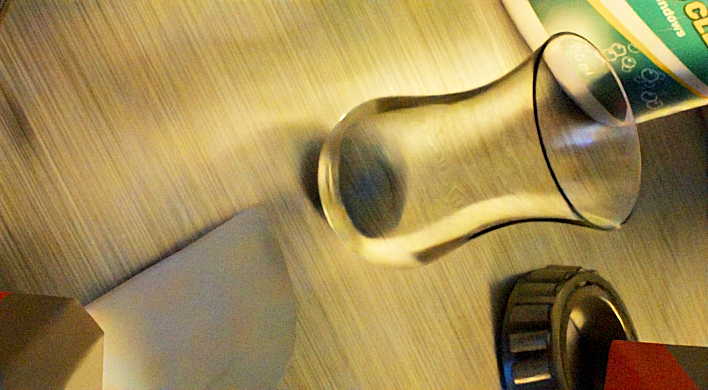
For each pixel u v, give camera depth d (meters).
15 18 0.416
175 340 0.423
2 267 0.395
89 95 0.431
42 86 0.419
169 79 0.457
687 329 0.672
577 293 0.567
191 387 0.424
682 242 0.685
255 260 0.458
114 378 0.404
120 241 0.429
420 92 0.554
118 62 0.443
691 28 0.583
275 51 0.497
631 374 0.096
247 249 0.456
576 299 0.566
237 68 0.481
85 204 0.422
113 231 0.428
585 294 0.571
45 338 0.092
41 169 0.413
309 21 0.514
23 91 0.413
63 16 0.430
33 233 0.406
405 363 0.515
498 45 0.601
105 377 0.402
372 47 0.538
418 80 0.555
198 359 0.428
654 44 0.593
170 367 0.419
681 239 0.685
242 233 0.457
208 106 0.468
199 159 0.460
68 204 0.417
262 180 0.480
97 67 0.436
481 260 0.562
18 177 0.406
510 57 0.606
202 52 0.471
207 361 0.431
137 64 0.448
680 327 0.667
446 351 0.534
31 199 0.408
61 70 0.425
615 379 0.101
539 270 0.574
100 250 0.423
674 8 0.579
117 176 0.433
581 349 0.601
